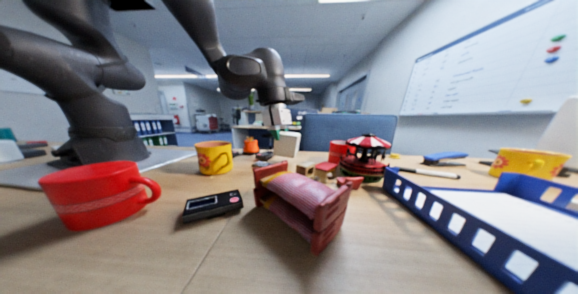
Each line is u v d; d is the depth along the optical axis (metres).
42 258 0.141
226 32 2.083
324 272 0.134
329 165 0.336
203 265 0.138
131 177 0.199
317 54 2.737
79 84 0.309
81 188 0.162
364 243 0.166
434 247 0.163
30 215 0.200
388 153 0.643
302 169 0.266
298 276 0.130
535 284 0.109
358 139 0.331
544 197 0.277
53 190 0.154
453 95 1.139
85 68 0.313
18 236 0.166
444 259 0.149
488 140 0.928
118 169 0.192
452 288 0.123
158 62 3.316
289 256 0.148
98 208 0.175
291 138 0.393
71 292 0.115
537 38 0.754
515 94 0.817
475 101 0.997
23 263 0.136
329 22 1.822
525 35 0.794
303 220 0.167
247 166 0.418
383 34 2.056
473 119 1.013
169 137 2.793
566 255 0.149
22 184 0.271
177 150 0.563
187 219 0.183
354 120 0.626
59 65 0.281
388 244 0.165
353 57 2.837
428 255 0.153
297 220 0.169
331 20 1.785
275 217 0.206
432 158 0.440
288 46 2.454
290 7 1.589
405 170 0.391
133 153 0.410
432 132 1.307
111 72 0.357
